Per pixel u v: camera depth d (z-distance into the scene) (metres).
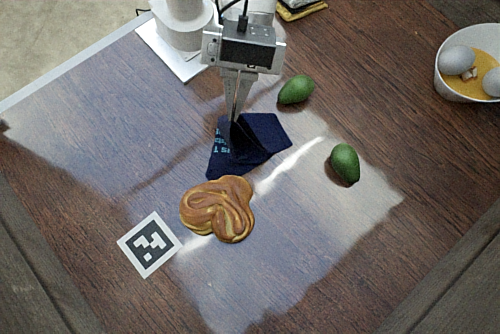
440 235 0.675
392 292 0.638
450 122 0.759
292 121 0.758
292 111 0.766
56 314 0.512
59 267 0.634
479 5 0.781
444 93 0.756
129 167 0.719
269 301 0.632
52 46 1.669
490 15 0.776
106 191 0.701
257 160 0.709
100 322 0.618
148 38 0.818
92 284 0.640
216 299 0.632
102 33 1.698
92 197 0.696
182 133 0.746
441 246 0.667
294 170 0.719
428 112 0.767
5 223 0.575
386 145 0.739
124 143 0.737
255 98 0.777
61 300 0.555
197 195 0.650
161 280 0.643
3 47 1.665
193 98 0.776
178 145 0.736
